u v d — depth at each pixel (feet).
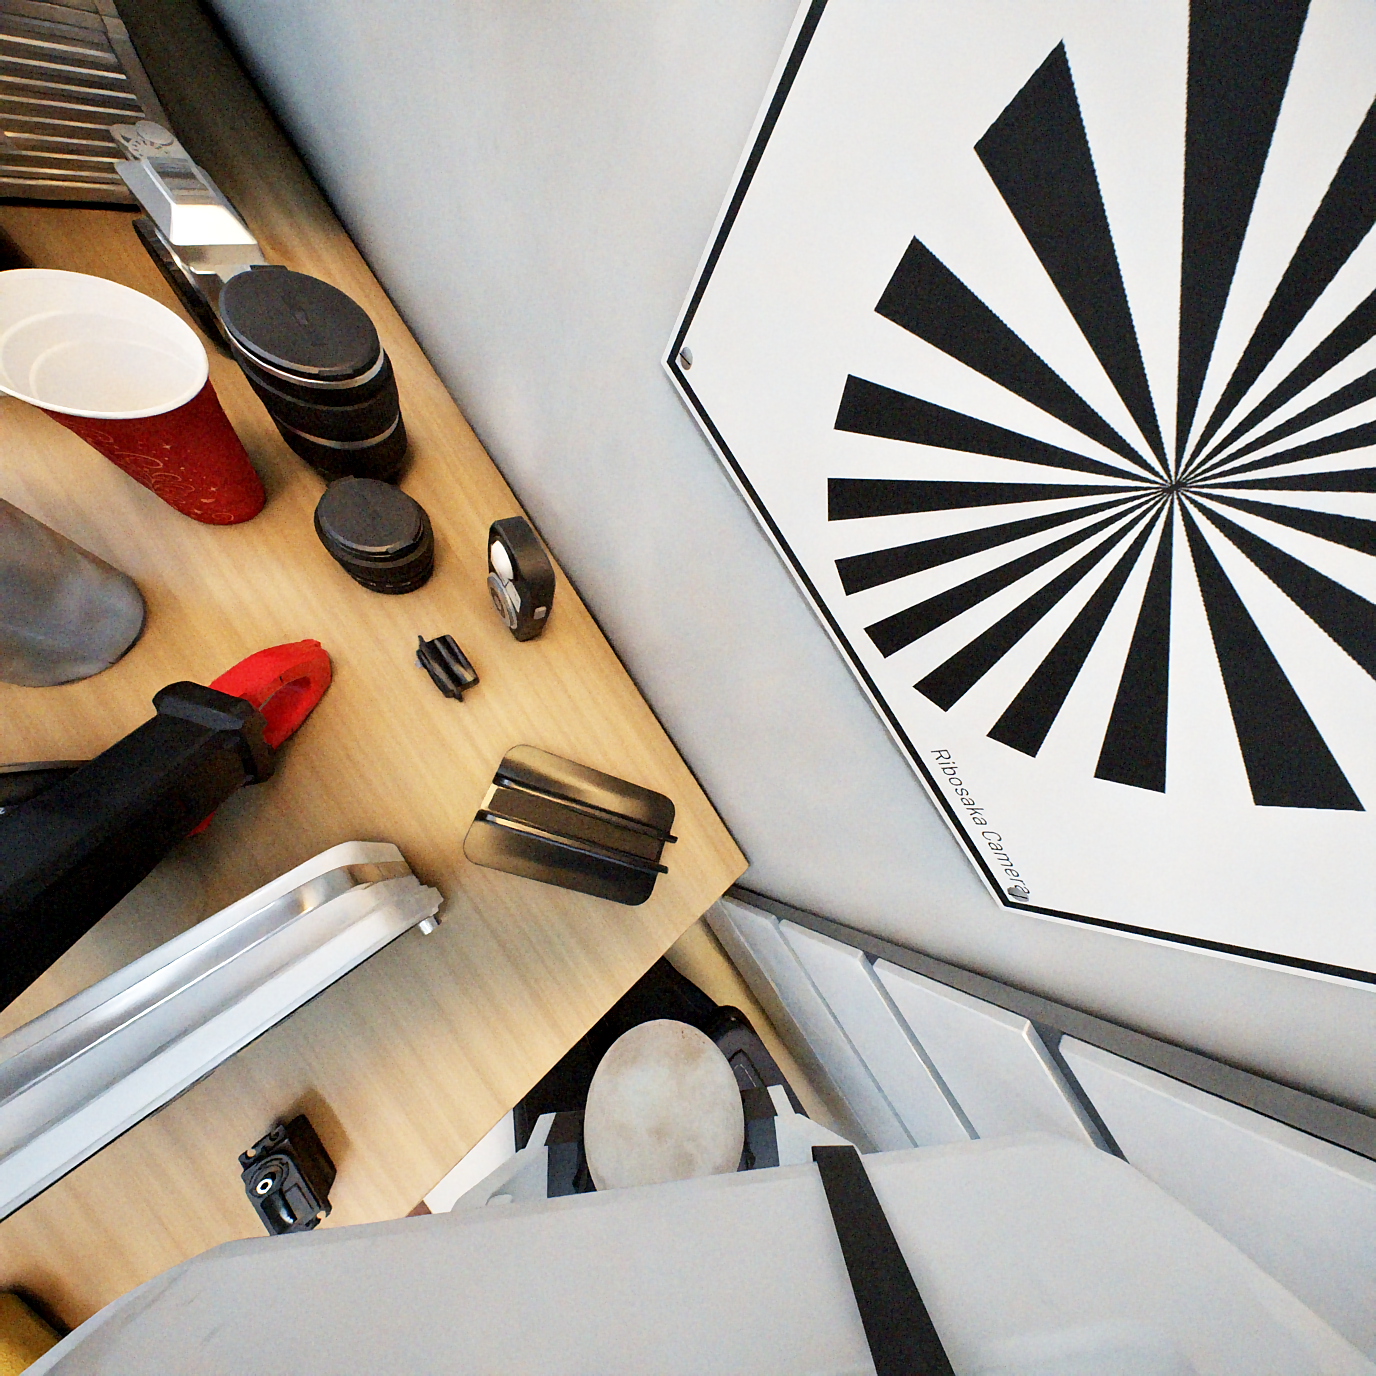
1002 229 0.309
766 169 0.397
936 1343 0.179
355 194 1.097
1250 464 0.279
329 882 0.557
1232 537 0.299
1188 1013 0.511
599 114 0.512
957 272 0.337
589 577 1.170
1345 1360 0.179
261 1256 0.262
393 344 1.199
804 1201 0.271
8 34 0.764
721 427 0.577
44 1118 0.470
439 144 0.757
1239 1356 0.182
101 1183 0.668
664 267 0.547
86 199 0.953
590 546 1.076
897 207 0.344
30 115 0.838
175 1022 0.527
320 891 0.545
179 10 1.170
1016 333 0.329
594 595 1.204
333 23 0.815
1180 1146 0.517
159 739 0.621
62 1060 0.427
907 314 0.372
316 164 1.185
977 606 0.446
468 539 1.156
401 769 0.966
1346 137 0.212
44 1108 0.473
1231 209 0.243
